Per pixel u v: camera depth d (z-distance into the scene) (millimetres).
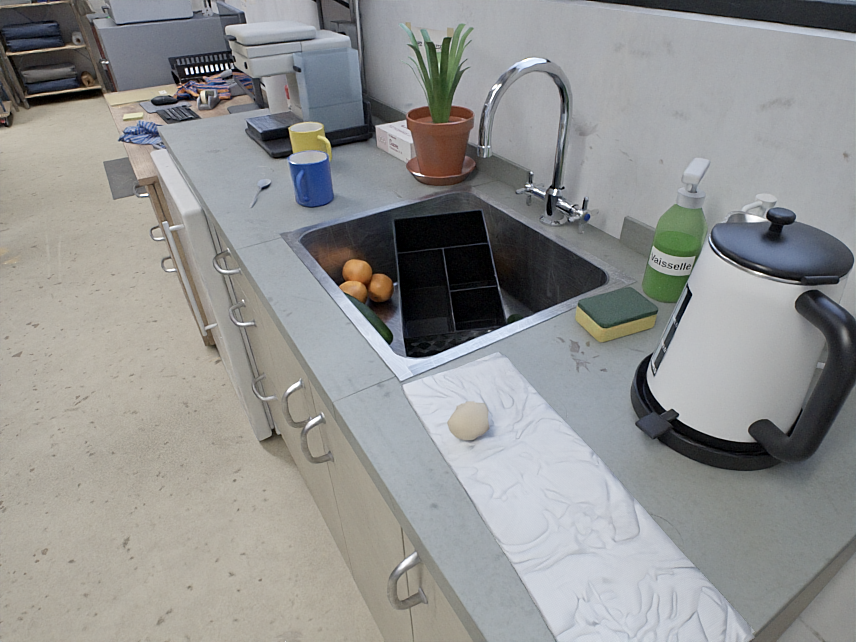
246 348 1491
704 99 744
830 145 628
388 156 1309
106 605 1311
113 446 1727
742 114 706
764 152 698
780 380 483
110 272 2636
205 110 2301
